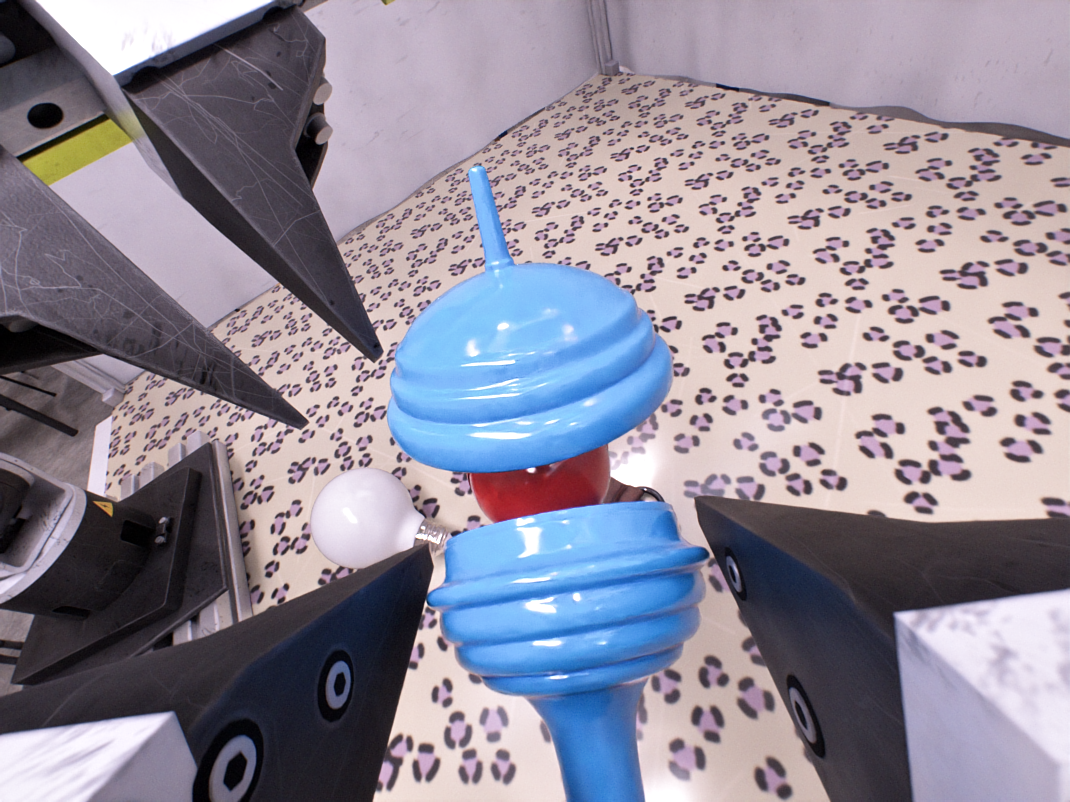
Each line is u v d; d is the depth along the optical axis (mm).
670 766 252
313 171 115
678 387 391
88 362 669
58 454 2327
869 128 506
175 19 78
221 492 473
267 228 87
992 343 330
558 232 579
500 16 700
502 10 696
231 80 83
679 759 253
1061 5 374
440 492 406
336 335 603
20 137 85
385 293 624
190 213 633
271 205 88
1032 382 307
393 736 305
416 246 672
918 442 307
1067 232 361
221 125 82
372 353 100
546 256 558
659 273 479
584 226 569
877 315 371
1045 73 406
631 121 685
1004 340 328
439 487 410
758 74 609
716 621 285
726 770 244
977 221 393
